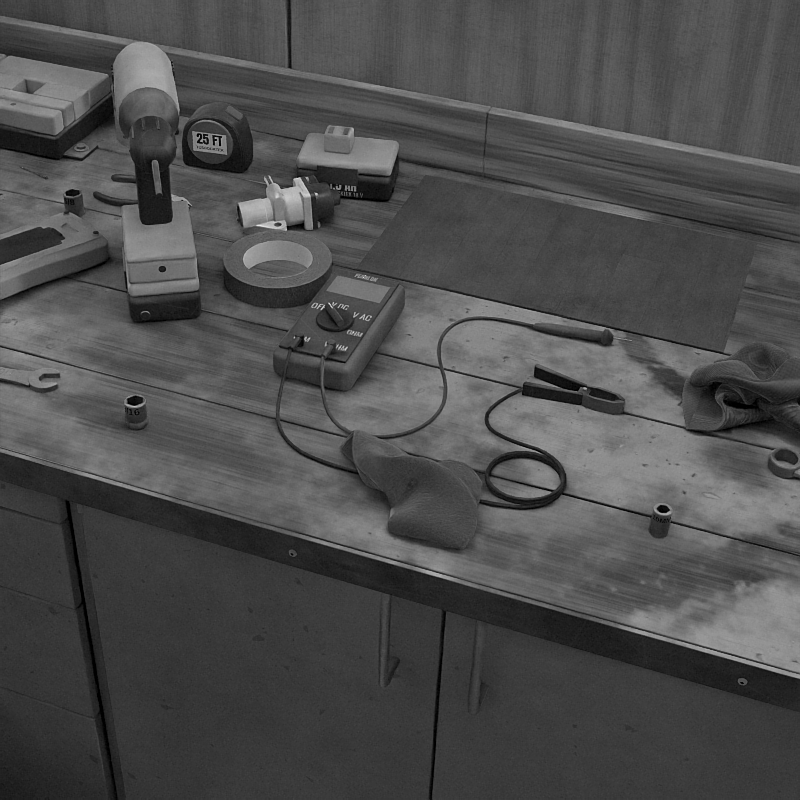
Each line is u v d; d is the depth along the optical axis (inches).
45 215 63.76
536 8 62.98
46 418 52.04
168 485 49.28
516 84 65.55
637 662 45.15
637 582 46.17
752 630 44.59
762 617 45.06
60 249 58.76
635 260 62.20
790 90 60.99
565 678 51.51
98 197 64.77
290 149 69.62
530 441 51.87
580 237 63.63
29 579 60.06
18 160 67.88
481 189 66.89
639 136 64.23
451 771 57.26
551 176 66.50
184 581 56.16
